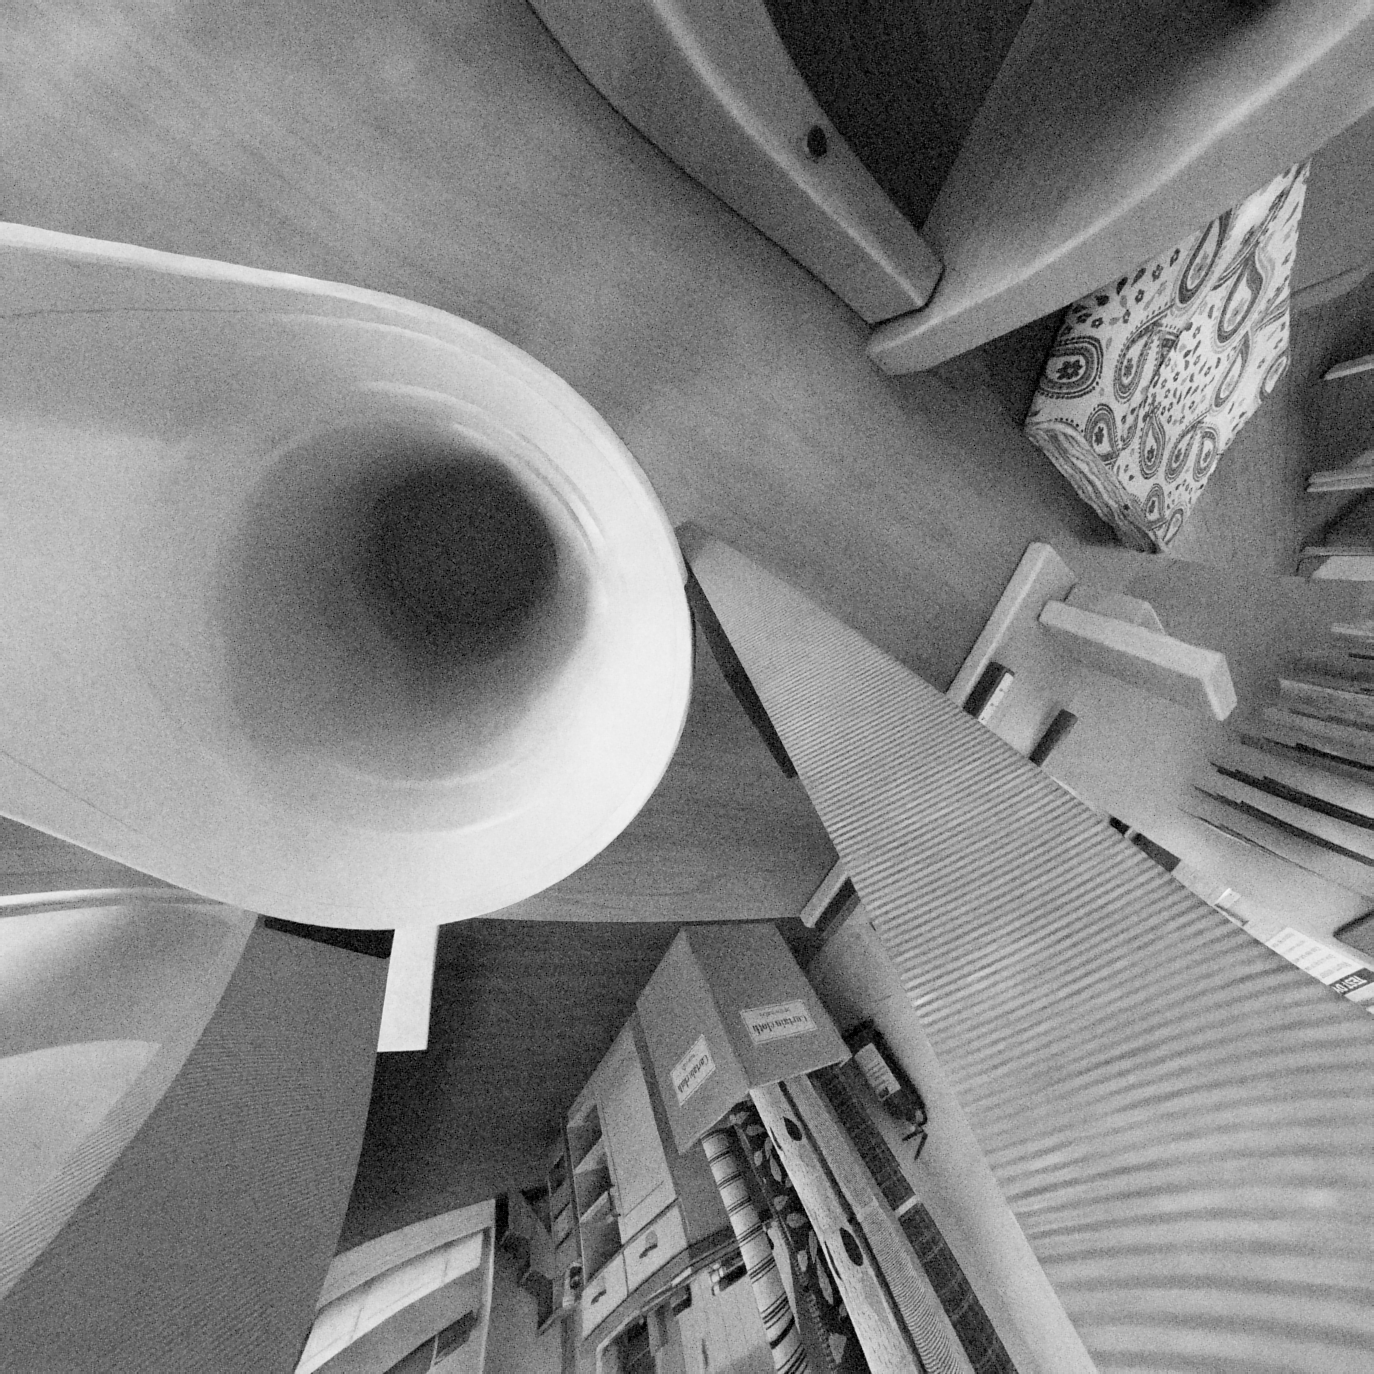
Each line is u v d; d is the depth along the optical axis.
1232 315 0.164
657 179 0.102
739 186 0.100
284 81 0.075
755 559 0.171
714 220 0.112
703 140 0.090
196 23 0.072
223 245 0.080
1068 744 1.427
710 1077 1.242
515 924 1.302
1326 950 2.435
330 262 0.087
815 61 0.100
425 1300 2.211
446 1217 2.315
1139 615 0.199
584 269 0.108
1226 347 0.173
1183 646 0.167
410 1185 1.983
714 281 0.121
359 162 0.082
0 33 0.069
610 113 0.092
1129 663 0.203
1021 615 0.227
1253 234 0.148
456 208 0.091
